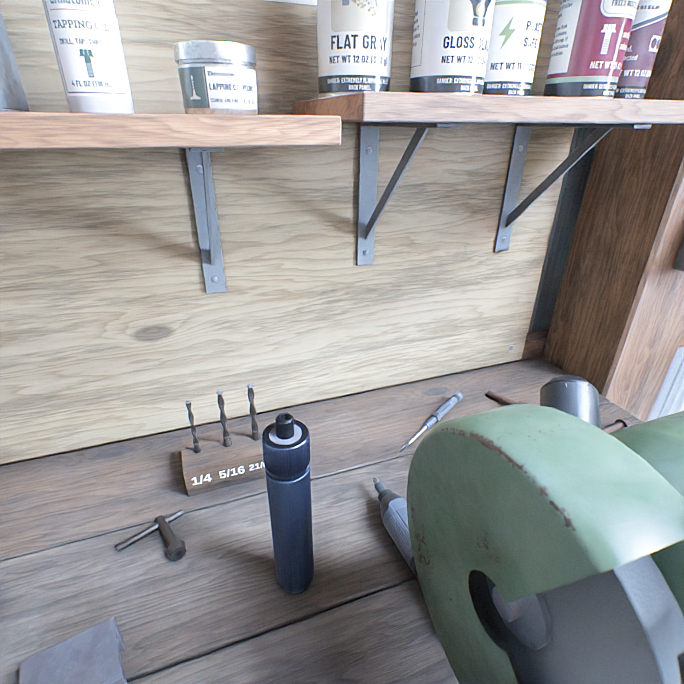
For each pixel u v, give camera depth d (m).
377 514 0.461
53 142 0.243
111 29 0.303
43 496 0.481
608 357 0.658
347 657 0.338
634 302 0.606
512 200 0.599
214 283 0.507
